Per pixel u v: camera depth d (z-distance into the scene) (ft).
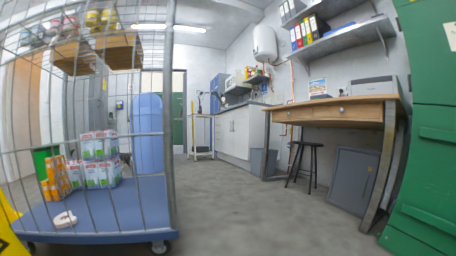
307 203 3.109
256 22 5.646
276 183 4.613
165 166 1.325
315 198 3.344
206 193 3.879
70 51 1.452
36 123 5.733
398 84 1.140
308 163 4.849
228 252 1.838
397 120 1.504
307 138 4.766
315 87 3.958
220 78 8.665
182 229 2.356
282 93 5.565
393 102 1.071
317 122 3.062
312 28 2.550
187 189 4.155
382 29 1.067
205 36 8.083
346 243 1.627
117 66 2.312
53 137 4.592
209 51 9.722
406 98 1.367
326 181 4.126
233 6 4.609
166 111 1.180
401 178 1.793
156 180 3.170
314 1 2.101
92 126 5.514
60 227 1.235
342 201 2.652
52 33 0.838
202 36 8.083
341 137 3.435
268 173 5.272
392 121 1.163
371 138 2.513
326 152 4.048
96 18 0.975
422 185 0.762
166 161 1.302
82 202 1.955
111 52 1.764
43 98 3.944
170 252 1.824
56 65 1.544
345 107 1.982
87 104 4.895
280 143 6.175
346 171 2.543
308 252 1.651
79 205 1.849
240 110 5.992
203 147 8.533
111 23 1.088
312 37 2.732
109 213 1.729
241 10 4.842
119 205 1.970
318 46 2.822
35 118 5.580
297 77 4.597
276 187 4.249
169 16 0.915
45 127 4.335
